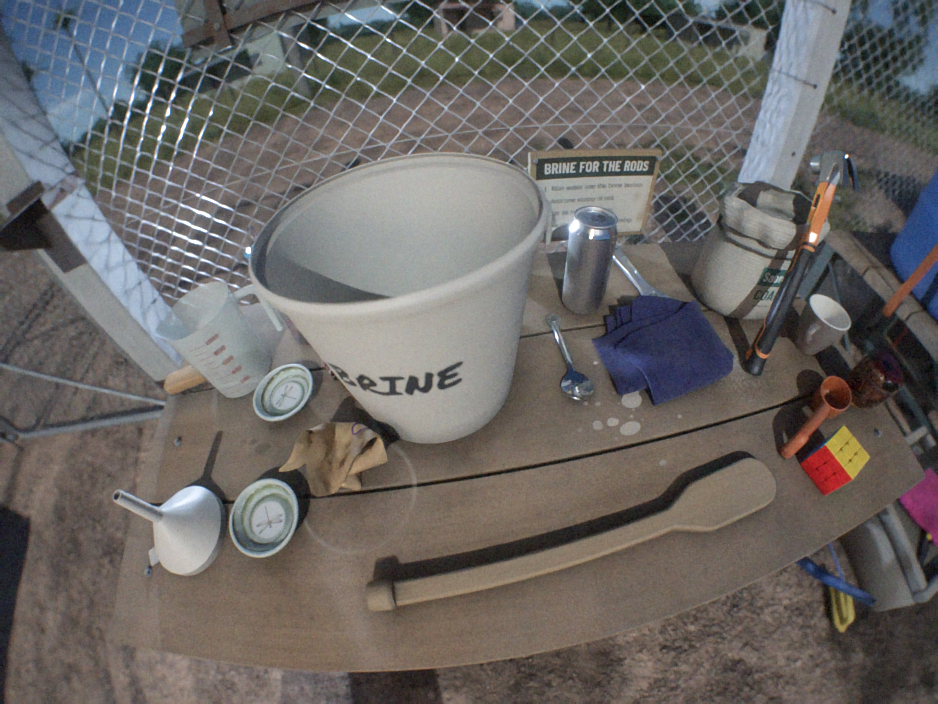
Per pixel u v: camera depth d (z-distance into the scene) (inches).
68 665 23.67
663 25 831.89
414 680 29.54
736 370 18.55
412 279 19.50
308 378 19.03
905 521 25.79
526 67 241.40
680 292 22.83
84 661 24.87
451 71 216.31
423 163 15.30
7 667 19.26
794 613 28.88
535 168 20.41
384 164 15.10
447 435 16.40
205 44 18.40
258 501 15.00
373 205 15.98
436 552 13.92
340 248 16.04
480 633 11.81
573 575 12.99
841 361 18.27
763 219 15.67
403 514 15.00
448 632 11.88
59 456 46.22
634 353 18.37
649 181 21.78
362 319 8.77
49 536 35.79
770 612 29.68
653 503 14.52
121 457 46.54
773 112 26.14
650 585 12.38
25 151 14.72
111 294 27.28
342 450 15.74
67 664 23.71
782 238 15.53
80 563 34.03
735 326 20.66
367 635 11.79
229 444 17.44
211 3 15.71
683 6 731.74
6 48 9.19
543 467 16.04
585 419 17.43
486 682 29.29
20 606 26.72
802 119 24.52
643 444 16.37
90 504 40.58
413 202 16.45
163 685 25.79
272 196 105.63
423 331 9.99
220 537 13.89
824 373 17.83
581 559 12.78
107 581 33.12
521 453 16.55
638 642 30.48
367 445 15.78
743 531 13.14
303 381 19.35
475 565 13.52
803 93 22.38
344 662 11.06
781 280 17.66
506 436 17.15
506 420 17.69
